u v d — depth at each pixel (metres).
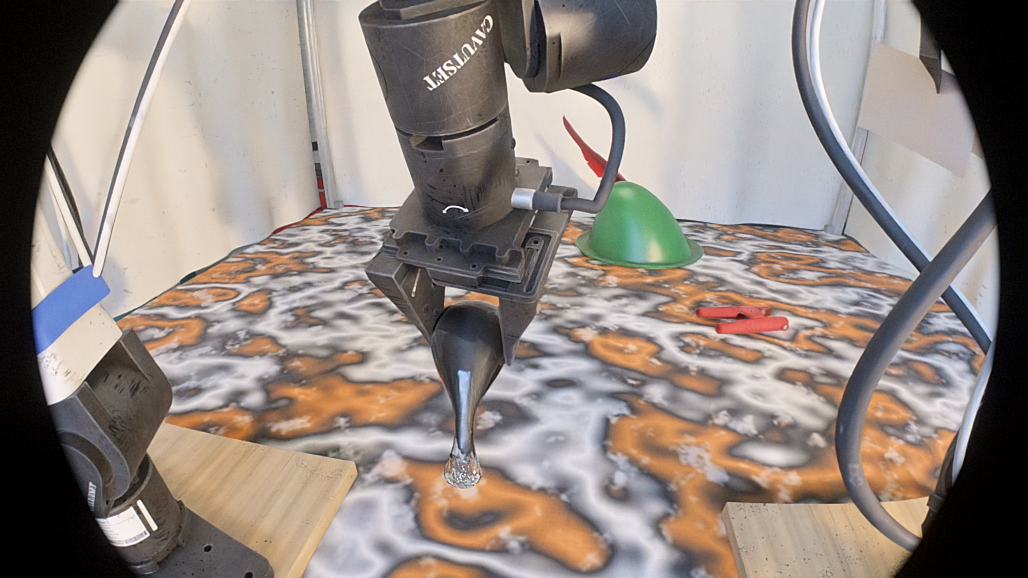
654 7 0.167
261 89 0.842
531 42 0.170
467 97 0.169
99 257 0.190
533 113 0.973
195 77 0.673
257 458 0.325
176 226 0.672
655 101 0.927
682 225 0.989
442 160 0.189
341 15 0.926
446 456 0.357
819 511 0.279
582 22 0.163
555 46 0.167
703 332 0.546
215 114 0.730
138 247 0.585
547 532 0.292
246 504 0.284
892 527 0.118
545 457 0.357
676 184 1.010
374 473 0.337
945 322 0.560
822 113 0.186
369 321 0.565
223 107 0.738
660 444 0.370
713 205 0.997
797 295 0.648
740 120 0.909
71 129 0.450
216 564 0.230
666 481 0.332
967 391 0.406
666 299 0.633
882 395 0.418
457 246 0.222
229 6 0.704
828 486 0.317
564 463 0.351
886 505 0.275
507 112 0.194
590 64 0.178
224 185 0.779
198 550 0.236
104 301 0.540
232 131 0.763
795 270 0.743
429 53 0.152
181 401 0.404
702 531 0.289
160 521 0.224
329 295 0.635
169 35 0.168
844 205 0.927
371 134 1.044
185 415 0.385
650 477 0.336
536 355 0.496
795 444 0.363
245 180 0.809
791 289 0.668
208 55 0.690
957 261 0.078
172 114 0.630
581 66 0.177
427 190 0.207
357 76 0.984
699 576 0.258
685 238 0.800
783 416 0.397
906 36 0.707
